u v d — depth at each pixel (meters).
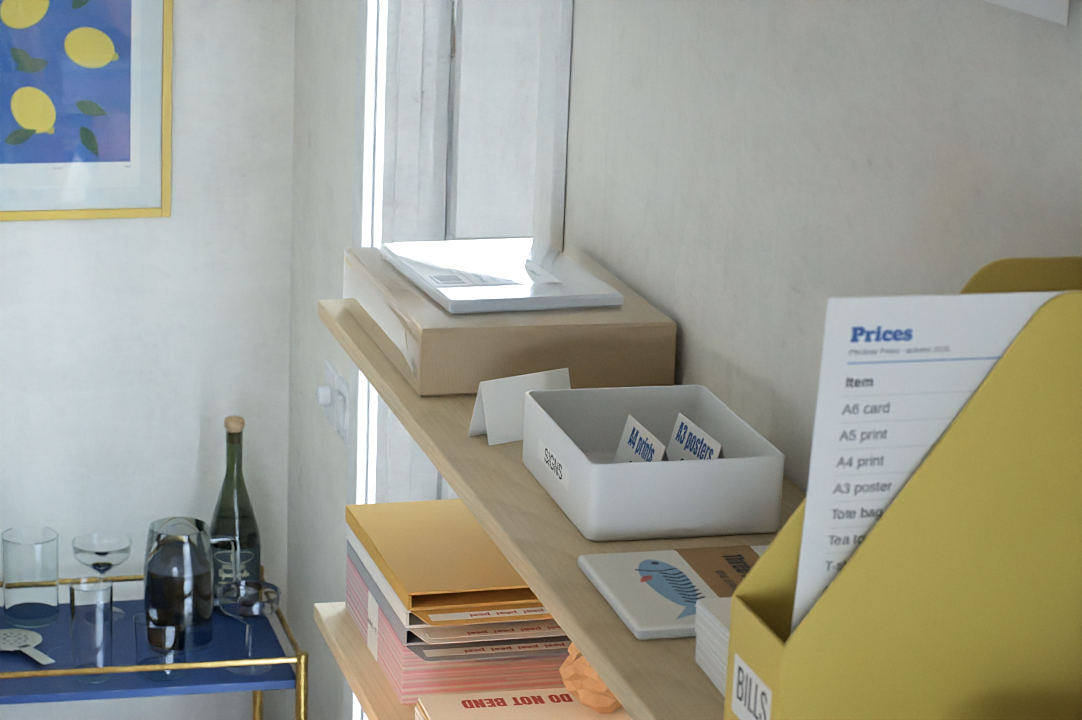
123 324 4.111
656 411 2.062
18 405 4.097
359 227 3.546
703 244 2.219
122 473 4.173
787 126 2.018
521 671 2.402
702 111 2.210
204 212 4.101
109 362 4.120
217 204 4.104
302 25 4.005
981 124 1.678
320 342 3.934
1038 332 1.367
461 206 3.504
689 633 1.680
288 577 4.281
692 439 1.973
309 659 4.119
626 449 1.985
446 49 3.492
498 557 2.451
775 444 2.066
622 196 2.438
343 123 3.713
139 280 4.100
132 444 4.165
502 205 3.517
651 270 2.360
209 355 4.163
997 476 1.382
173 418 4.173
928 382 1.364
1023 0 1.587
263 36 4.056
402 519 2.550
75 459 4.145
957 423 1.367
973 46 1.685
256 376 4.194
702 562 1.800
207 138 4.072
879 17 1.834
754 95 2.086
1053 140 1.579
